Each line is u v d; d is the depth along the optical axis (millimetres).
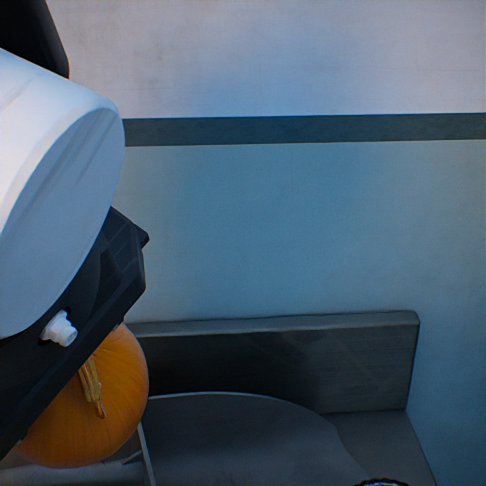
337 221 900
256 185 873
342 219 900
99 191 303
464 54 843
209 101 831
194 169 858
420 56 838
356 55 830
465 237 927
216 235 890
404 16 820
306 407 965
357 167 878
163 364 919
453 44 837
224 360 926
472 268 944
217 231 888
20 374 390
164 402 876
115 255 470
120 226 475
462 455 1051
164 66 812
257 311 933
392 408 980
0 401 435
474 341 984
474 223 921
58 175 273
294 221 894
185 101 829
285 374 943
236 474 902
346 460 924
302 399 960
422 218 911
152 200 866
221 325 918
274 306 933
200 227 884
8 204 256
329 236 906
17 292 282
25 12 323
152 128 835
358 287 936
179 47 807
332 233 905
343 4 809
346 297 940
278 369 940
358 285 935
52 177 270
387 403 976
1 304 276
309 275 923
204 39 806
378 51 831
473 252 936
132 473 828
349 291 937
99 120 281
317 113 850
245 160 860
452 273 943
